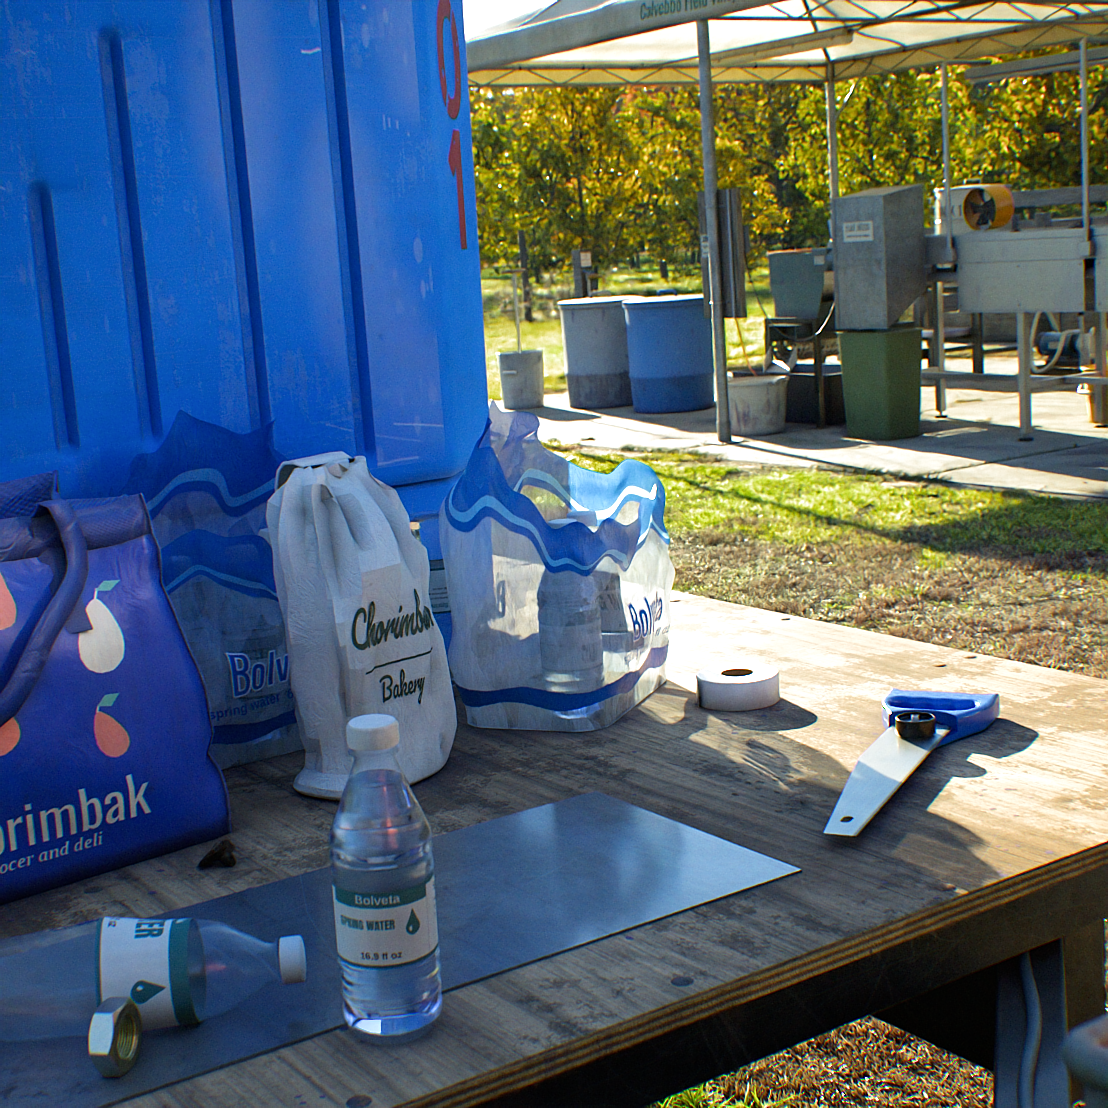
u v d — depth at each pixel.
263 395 1.912
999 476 7.063
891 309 8.302
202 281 1.851
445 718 1.658
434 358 2.019
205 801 1.497
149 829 1.461
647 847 1.408
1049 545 5.489
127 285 1.818
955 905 1.266
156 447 1.847
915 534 5.834
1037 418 8.884
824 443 8.499
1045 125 21.726
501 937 1.247
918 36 11.983
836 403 9.225
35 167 1.739
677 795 1.539
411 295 1.992
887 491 6.776
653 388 10.423
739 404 8.993
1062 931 1.343
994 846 1.361
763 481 7.342
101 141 1.773
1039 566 5.167
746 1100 2.156
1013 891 1.300
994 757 1.581
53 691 1.386
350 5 1.906
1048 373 10.614
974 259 8.135
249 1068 1.077
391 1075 1.055
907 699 1.709
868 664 1.941
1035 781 1.507
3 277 1.735
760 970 1.167
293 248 1.904
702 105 8.512
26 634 1.376
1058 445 7.841
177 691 1.469
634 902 1.294
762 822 1.453
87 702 1.407
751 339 15.522
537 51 9.569
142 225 1.807
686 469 7.825
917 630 4.489
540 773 1.630
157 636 1.462
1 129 1.716
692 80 12.218
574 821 1.483
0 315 1.738
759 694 1.791
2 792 1.365
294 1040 1.106
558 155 29.229
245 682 1.697
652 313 10.325
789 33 12.206
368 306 1.964
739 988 1.157
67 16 1.738
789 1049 2.287
